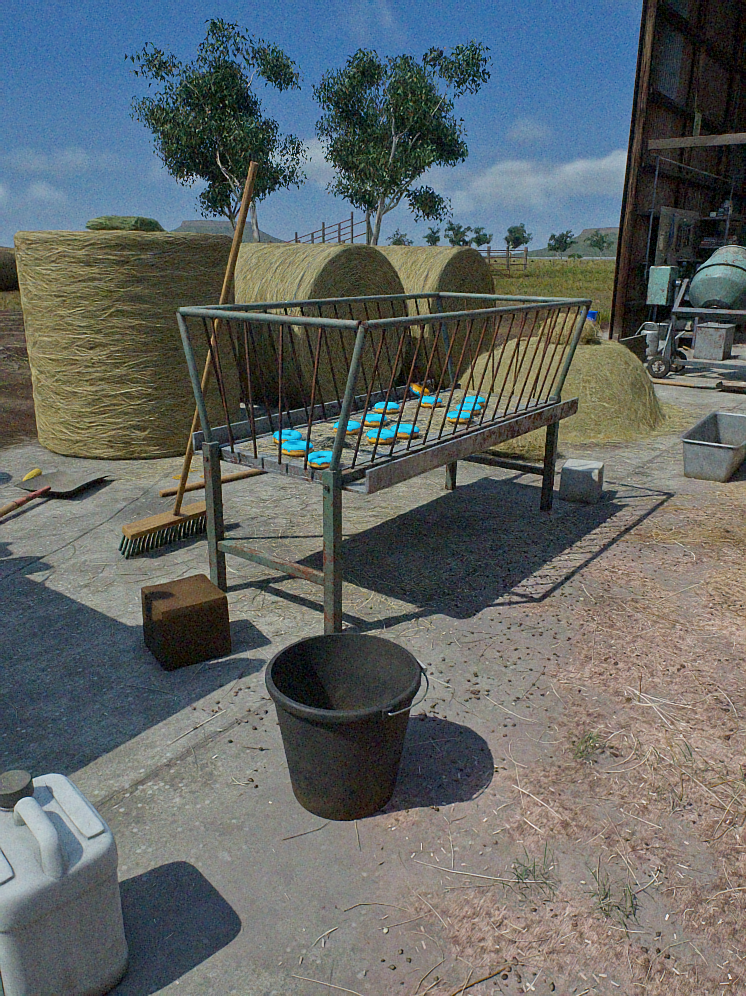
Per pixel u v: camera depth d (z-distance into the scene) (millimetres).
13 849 1084
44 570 2702
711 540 3055
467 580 2650
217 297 4211
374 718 1406
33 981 1063
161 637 2029
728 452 3785
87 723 1829
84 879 1078
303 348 4897
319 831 1495
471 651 2181
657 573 2734
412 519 3265
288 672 1621
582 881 1378
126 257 3825
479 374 5316
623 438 4761
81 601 2466
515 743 1770
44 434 4278
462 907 1322
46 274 3889
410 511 3364
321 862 1419
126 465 4042
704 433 4346
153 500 3477
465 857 1433
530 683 2021
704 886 1374
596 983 1186
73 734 1787
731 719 1870
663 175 9394
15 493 3555
